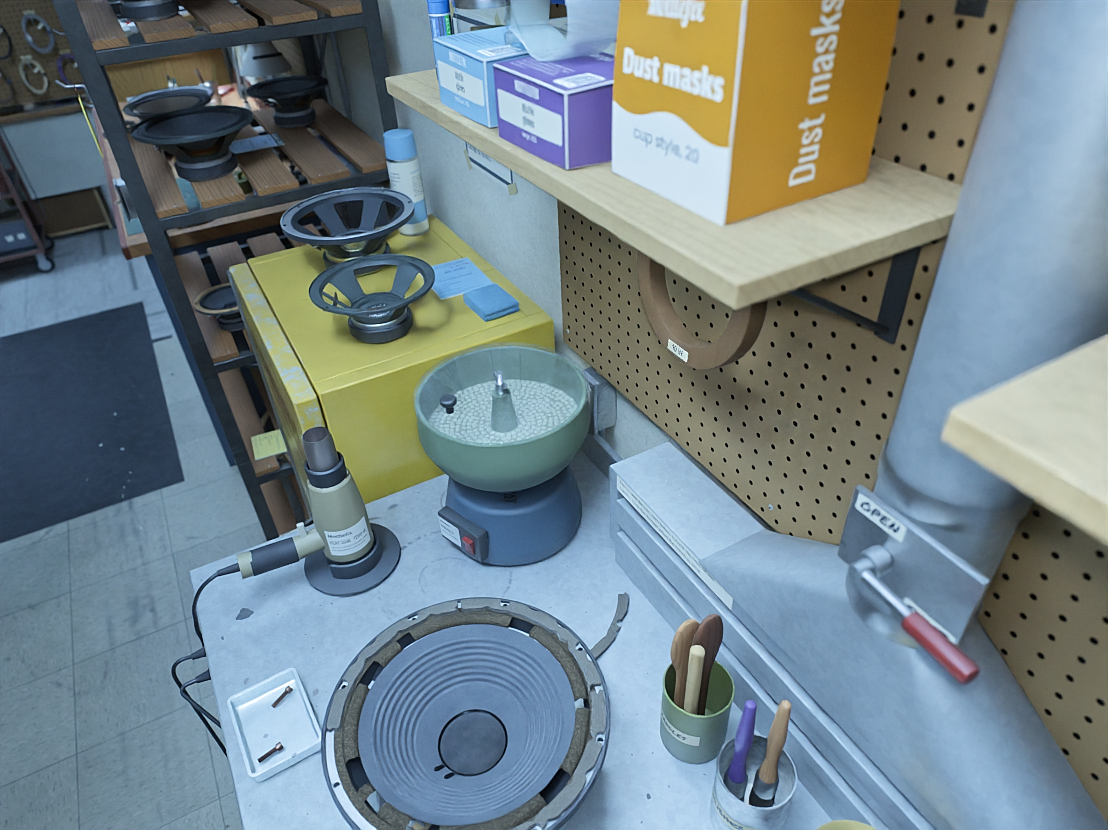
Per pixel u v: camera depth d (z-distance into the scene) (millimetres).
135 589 2344
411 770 802
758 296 473
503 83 670
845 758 752
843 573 705
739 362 881
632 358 1108
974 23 518
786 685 806
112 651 2162
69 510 2649
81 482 2767
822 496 828
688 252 496
